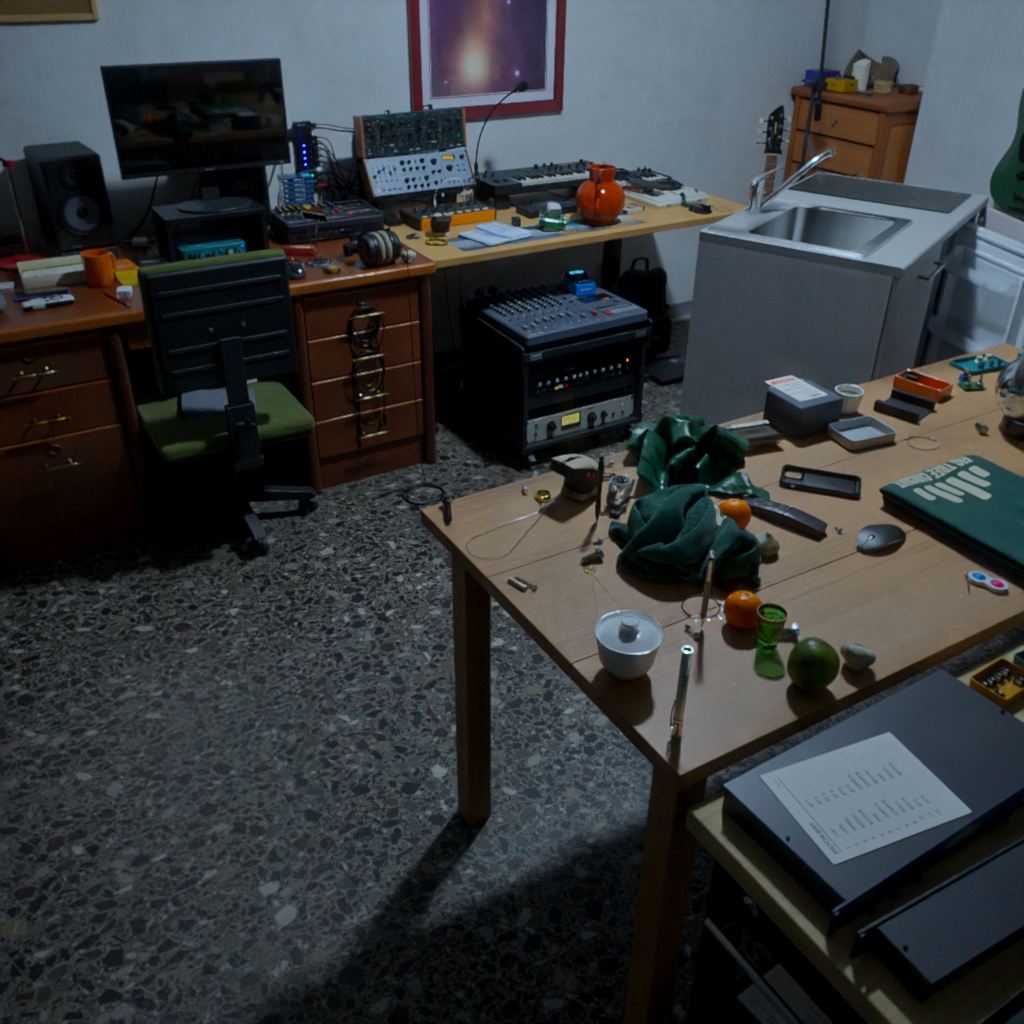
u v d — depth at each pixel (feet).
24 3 9.803
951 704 4.505
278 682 8.372
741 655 4.787
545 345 10.989
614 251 13.584
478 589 6.046
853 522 5.866
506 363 11.187
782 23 14.726
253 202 10.626
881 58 15.500
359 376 10.742
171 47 10.673
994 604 5.177
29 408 9.098
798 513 5.795
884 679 4.672
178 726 7.905
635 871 6.760
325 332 10.294
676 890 4.837
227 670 8.497
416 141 11.807
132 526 10.201
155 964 6.120
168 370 8.682
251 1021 5.814
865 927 3.489
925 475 6.167
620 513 5.883
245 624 9.050
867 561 5.509
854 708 8.194
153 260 10.252
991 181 13.195
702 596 5.201
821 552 5.581
